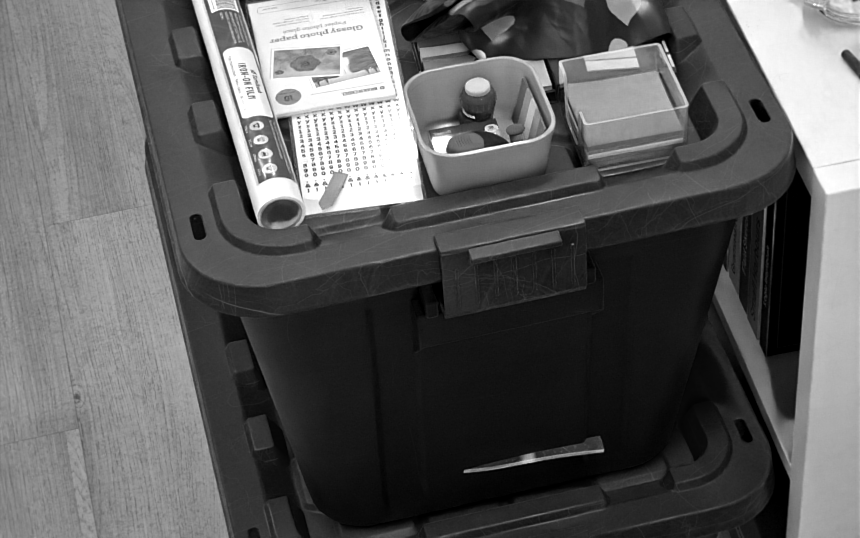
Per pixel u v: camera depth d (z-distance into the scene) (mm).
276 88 1815
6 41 3142
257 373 2095
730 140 1711
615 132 1719
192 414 2596
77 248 2817
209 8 1849
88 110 3017
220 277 1648
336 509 1942
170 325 2706
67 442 2577
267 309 1653
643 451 1973
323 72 1826
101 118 3003
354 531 1966
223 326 2146
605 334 1830
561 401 1881
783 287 2020
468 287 1674
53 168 2934
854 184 1704
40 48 3125
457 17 1773
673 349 1863
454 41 1834
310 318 1711
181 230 1689
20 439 2585
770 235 1978
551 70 1790
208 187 1723
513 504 1950
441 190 1708
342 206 1715
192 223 1707
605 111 1738
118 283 2766
